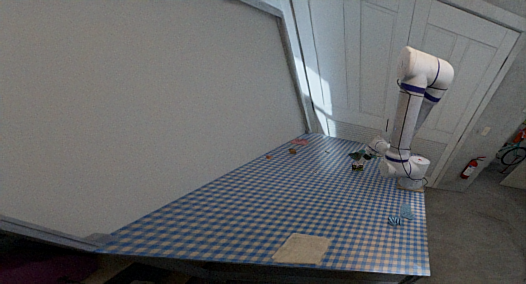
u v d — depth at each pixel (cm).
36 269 57.9
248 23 92.3
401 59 65.0
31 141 45.0
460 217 231.1
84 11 47.8
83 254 74.3
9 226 43.1
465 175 237.9
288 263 68.0
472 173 250.7
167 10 62.8
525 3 114.6
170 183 75.8
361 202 107.8
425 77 68.8
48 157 47.8
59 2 44.3
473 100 165.6
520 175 328.9
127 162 62.1
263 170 110.7
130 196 64.9
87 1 47.9
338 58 138.5
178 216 73.2
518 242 217.1
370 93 160.3
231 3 82.2
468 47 133.3
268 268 126.1
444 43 131.1
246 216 80.8
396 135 89.2
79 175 53.2
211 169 91.5
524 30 124.4
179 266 83.3
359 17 119.5
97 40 50.7
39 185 47.5
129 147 61.7
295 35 126.3
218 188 90.3
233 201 85.9
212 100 84.2
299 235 78.6
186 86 73.2
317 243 76.7
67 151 50.3
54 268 60.9
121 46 55.0
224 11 80.2
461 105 169.7
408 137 90.5
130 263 76.8
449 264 166.0
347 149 164.8
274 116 126.6
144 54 60.0
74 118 50.1
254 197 91.1
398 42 130.4
